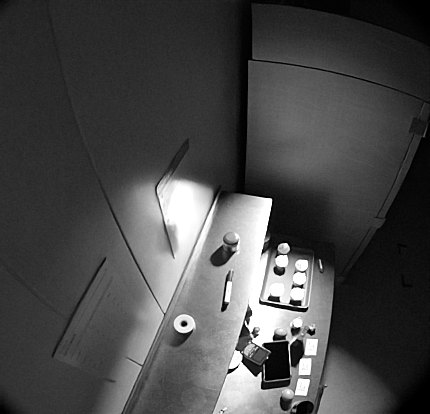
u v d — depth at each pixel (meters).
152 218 0.608
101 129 0.370
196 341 0.760
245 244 1.022
